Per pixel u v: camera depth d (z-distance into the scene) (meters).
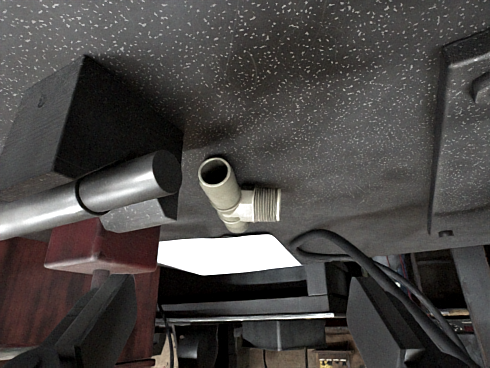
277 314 0.602
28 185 0.102
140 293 0.540
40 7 0.096
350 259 0.461
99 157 0.110
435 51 0.115
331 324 0.934
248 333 0.730
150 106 0.141
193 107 0.143
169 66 0.120
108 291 0.097
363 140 0.173
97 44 0.109
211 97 0.137
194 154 0.184
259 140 0.171
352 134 0.167
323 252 0.455
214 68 0.122
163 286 0.886
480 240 0.409
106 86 0.119
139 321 0.525
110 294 0.096
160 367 4.272
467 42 0.107
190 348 0.697
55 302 0.409
